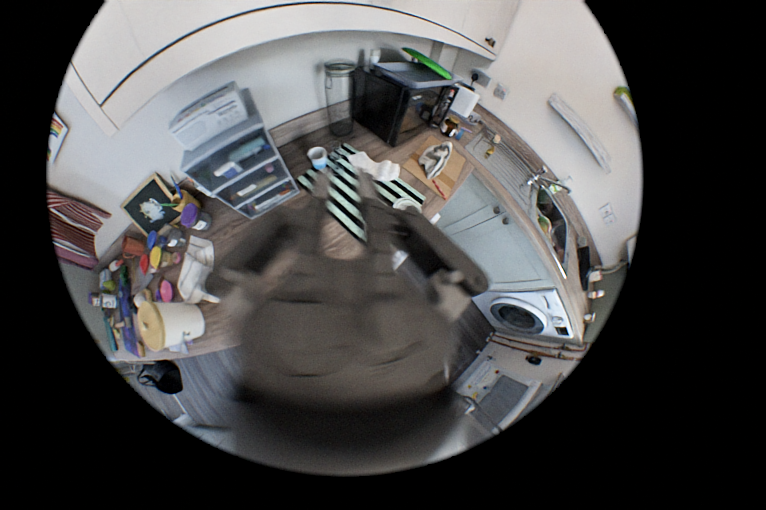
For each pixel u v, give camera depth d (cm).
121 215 21.5
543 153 45.9
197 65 8.4
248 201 34.9
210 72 26.0
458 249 5.3
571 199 30.5
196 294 26.1
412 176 50.6
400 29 17.3
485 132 69.7
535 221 36.2
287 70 39.9
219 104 18.5
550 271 23.6
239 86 34.5
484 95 67.9
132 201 24.1
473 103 64.0
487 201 54.8
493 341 49.7
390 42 49.5
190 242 35.1
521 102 47.9
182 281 25.4
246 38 9.7
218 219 41.0
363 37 42.9
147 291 18.9
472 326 69.4
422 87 38.1
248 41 10.0
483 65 57.0
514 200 43.3
